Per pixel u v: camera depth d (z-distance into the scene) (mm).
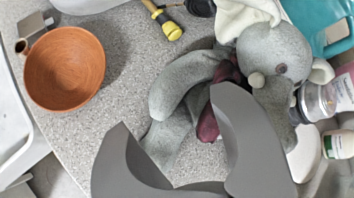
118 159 91
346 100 288
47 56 240
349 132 325
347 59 351
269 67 164
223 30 202
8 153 455
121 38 303
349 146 318
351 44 221
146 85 300
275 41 153
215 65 224
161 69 313
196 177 295
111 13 306
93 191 78
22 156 257
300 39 152
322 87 268
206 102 243
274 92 166
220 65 205
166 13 337
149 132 264
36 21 236
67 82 258
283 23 156
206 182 77
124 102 286
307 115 299
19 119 492
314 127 386
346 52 345
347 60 353
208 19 362
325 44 290
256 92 179
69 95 252
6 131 467
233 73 197
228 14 206
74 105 233
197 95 252
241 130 77
